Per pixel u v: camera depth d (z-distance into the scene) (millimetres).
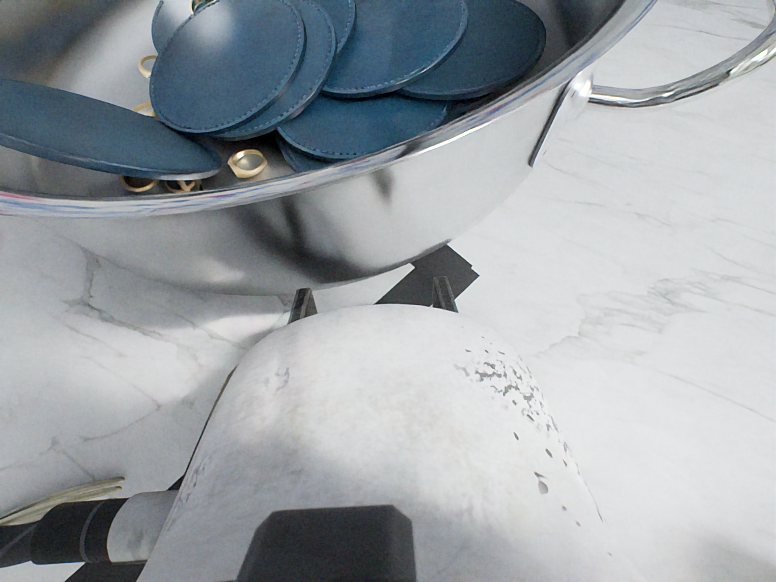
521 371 66
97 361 150
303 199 78
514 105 68
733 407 123
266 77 176
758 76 191
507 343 73
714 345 133
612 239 155
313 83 171
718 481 114
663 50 207
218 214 78
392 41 178
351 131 164
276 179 66
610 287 146
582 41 78
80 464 132
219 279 112
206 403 138
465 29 169
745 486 113
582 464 119
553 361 135
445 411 50
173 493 63
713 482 114
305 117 173
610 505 114
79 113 151
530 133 101
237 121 172
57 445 136
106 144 134
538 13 188
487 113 68
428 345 61
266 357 66
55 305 164
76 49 199
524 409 56
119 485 128
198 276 111
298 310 94
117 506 62
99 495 120
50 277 171
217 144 193
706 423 122
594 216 161
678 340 134
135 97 216
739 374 128
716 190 162
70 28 195
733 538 108
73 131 131
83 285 167
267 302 156
